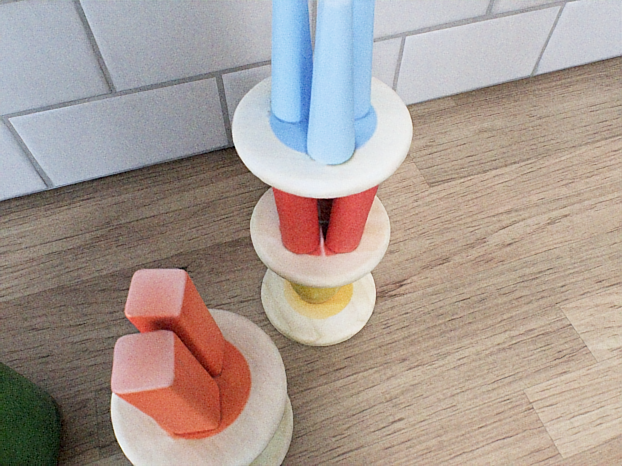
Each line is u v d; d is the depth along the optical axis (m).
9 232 0.372
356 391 0.300
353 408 0.294
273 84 0.198
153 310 0.167
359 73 0.192
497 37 0.418
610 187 0.393
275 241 0.262
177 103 0.368
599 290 0.339
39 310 0.334
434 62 0.417
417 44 0.395
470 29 0.401
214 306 0.334
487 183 0.397
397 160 0.197
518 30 0.419
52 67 0.314
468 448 0.281
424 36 0.391
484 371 0.307
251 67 0.364
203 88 0.365
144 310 0.167
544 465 0.275
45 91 0.325
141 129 0.376
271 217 0.271
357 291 0.329
